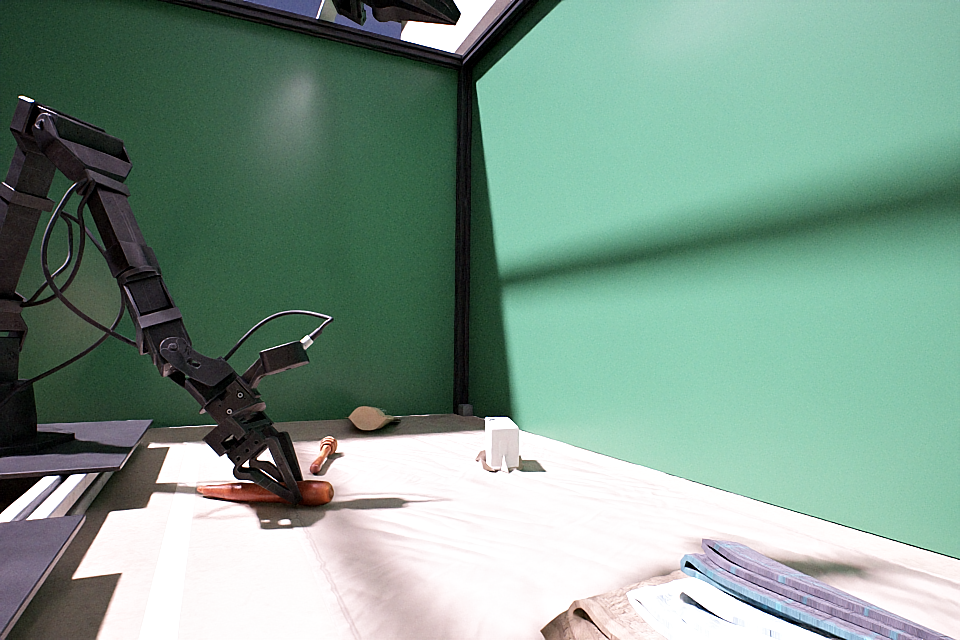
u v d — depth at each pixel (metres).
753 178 0.677
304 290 1.269
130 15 1.127
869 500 0.547
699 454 0.742
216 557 0.471
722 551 0.324
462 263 1.412
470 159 1.429
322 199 1.291
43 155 0.670
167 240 1.149
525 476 0.768
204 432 1.090
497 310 1.280
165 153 1.151
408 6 0.473
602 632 0.304
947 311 0.491
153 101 1.143
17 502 0.481
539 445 0.998
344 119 1.318
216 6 1.172
